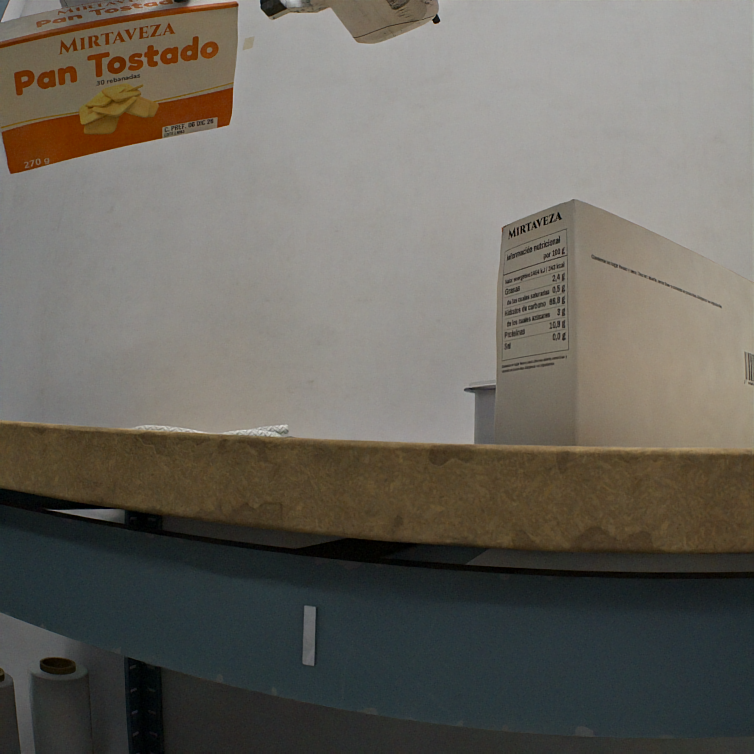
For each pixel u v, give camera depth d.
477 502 0.154
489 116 0.831
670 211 0.740
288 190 0.910
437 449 0.159
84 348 0.994
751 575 0.166
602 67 0.790
